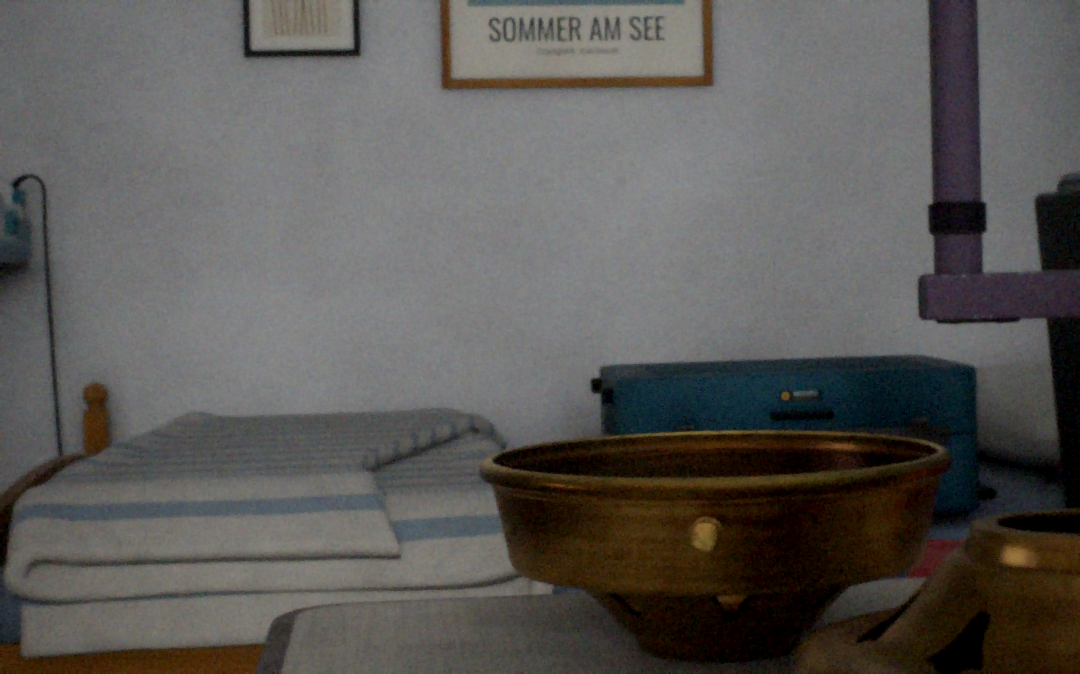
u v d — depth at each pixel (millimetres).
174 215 3842
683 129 3923
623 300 3926
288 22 3841
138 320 3843
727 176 3935
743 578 414
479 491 2695
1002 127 3980
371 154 3871
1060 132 3991
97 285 3834
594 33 3893
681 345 3939
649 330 3933
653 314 3932
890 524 426
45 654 2557
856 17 3945
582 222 3913
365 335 3883
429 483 2855
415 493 2691
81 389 3839
